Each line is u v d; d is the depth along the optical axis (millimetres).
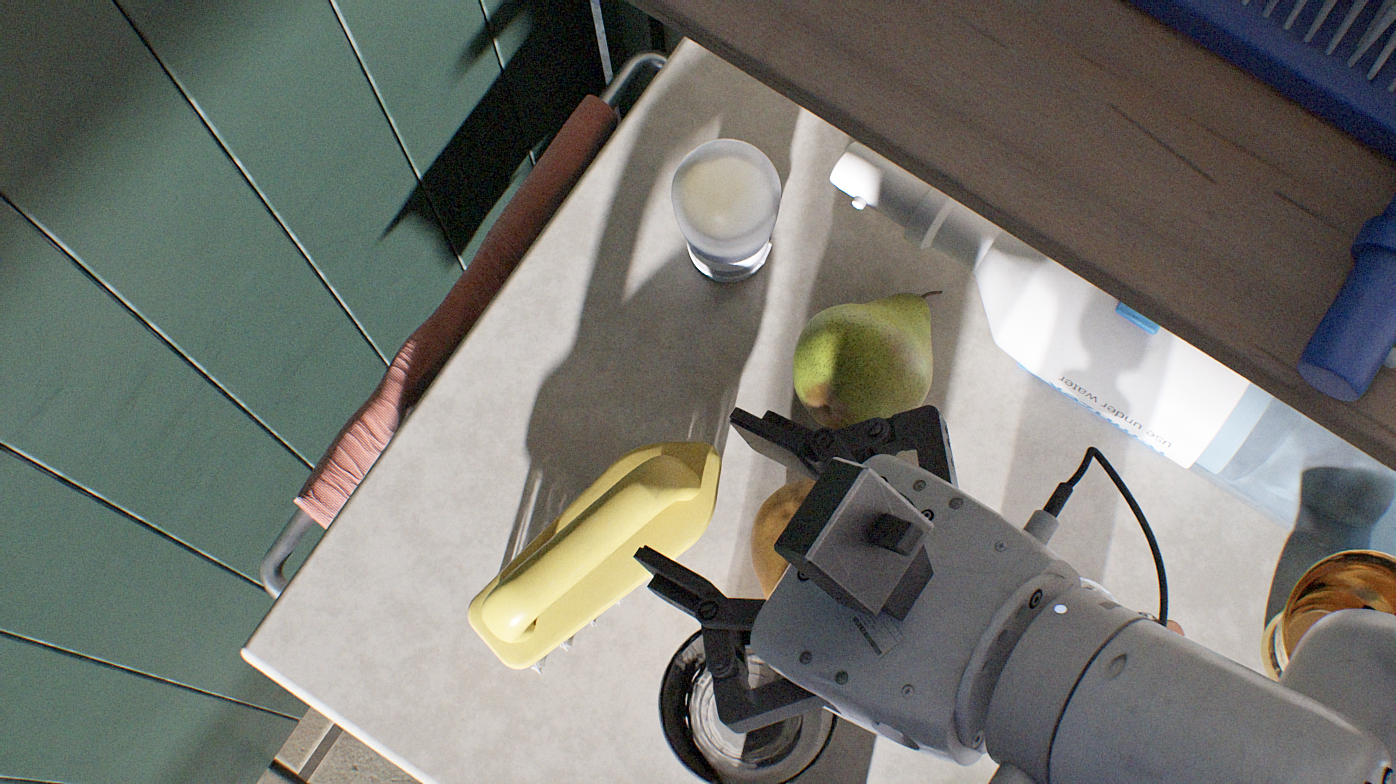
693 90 1163
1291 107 766
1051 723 703
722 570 1095
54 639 1234
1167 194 757
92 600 1255
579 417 1116
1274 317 745
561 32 1437
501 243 1276
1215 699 681
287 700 1841
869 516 711
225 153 1059
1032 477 1107
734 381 1121
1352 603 1056
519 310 1131
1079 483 1106
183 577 1387
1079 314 1039
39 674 1244
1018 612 736
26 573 1137
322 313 1334
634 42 1451
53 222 931
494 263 1275
